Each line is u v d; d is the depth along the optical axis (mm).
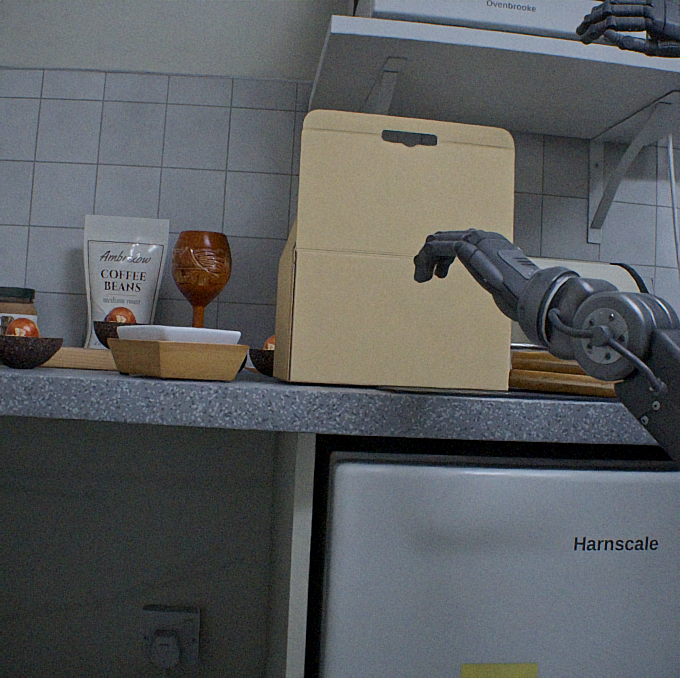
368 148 972
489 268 779
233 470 1471
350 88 1320
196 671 1461
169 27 1468
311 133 963
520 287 766
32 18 1446
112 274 1371
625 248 1529
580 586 892
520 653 886
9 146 1432
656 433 675
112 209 1448
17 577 1434
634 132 1449
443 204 980
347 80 1280
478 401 876
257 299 1469
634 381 688
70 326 1439
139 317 1383
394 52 1144
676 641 902
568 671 891
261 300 1469
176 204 1458
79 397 840
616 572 896
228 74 1477
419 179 978
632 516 898
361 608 871
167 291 1455
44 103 1438
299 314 950
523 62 1146
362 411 865
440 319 975
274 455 1477
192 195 1460
